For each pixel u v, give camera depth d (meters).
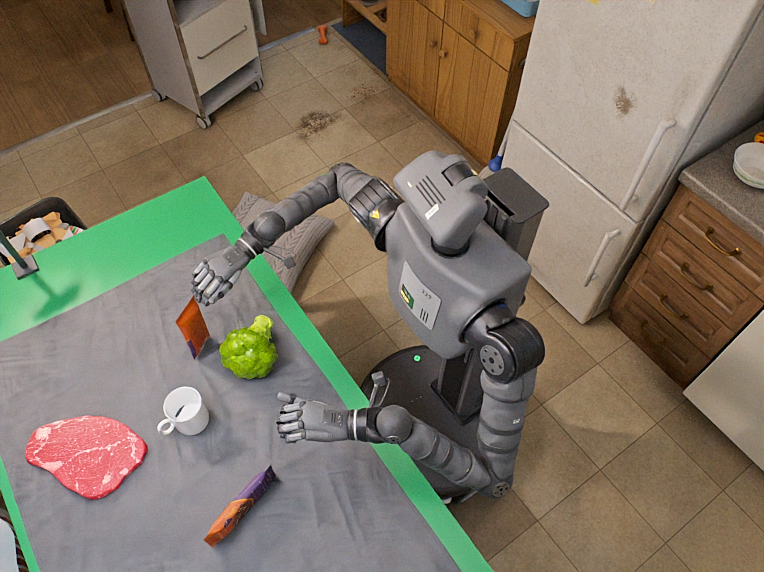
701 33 1.484
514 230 1.255
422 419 2.048
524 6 2.423
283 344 1.596
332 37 3.636
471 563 1.308
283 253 2.580
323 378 1.543
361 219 1.369
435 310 1.296
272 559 1.309
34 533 1.333
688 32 1.511
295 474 1.409
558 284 2.505
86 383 1.530
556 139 2.098
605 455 2.253
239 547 1.321
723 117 1.749
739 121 1.862
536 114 2.121
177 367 1.557
